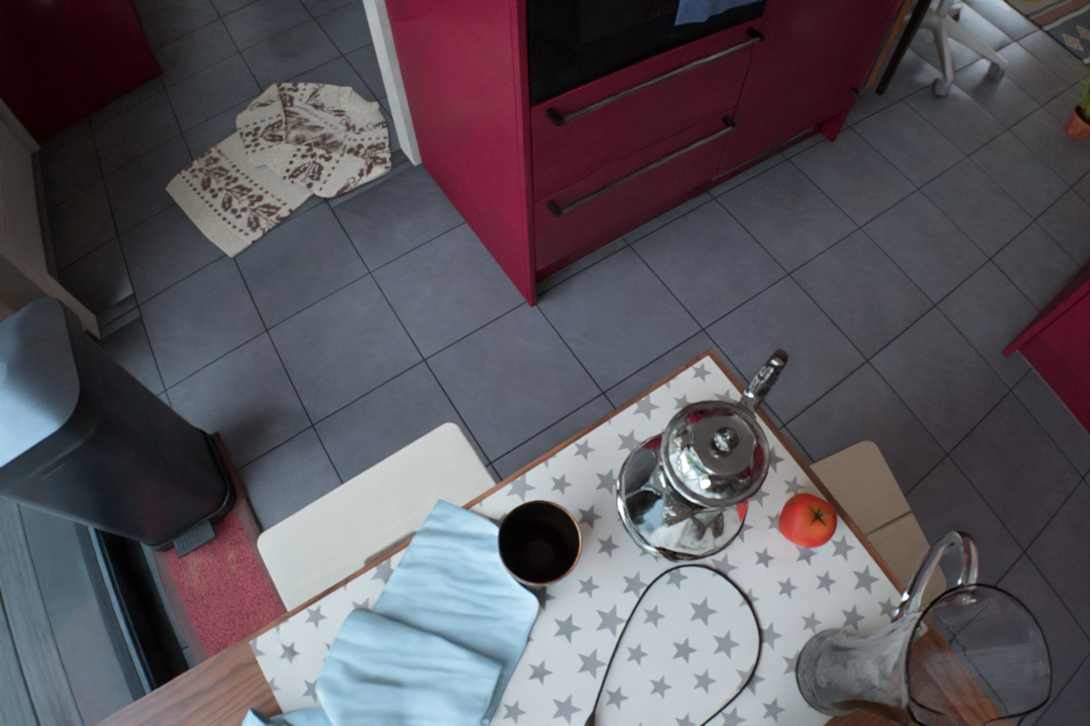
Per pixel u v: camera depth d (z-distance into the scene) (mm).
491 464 1501
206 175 1907
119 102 2124
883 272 1746
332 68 2147
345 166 1888
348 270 1746
